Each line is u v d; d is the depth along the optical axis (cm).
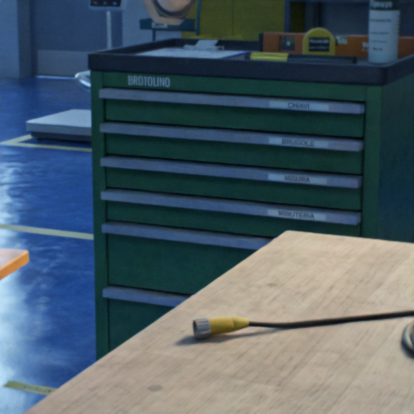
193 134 247.2
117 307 267.2
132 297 261.8
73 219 507.1
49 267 432.0
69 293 400.0
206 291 103.9
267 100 238.8
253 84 242.1
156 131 250.6
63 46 1031.1
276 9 873.6
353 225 240.0
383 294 103.2
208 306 99.6
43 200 544.4
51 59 1038.6
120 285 267.6
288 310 98.6
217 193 250.9
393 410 77.5
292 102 236.8
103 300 268.1
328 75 234.4
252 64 240.4
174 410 77.4
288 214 242.2
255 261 113.8
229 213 250.8
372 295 102.9
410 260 114.3
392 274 109.4
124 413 76.9
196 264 256.6
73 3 1018.1
